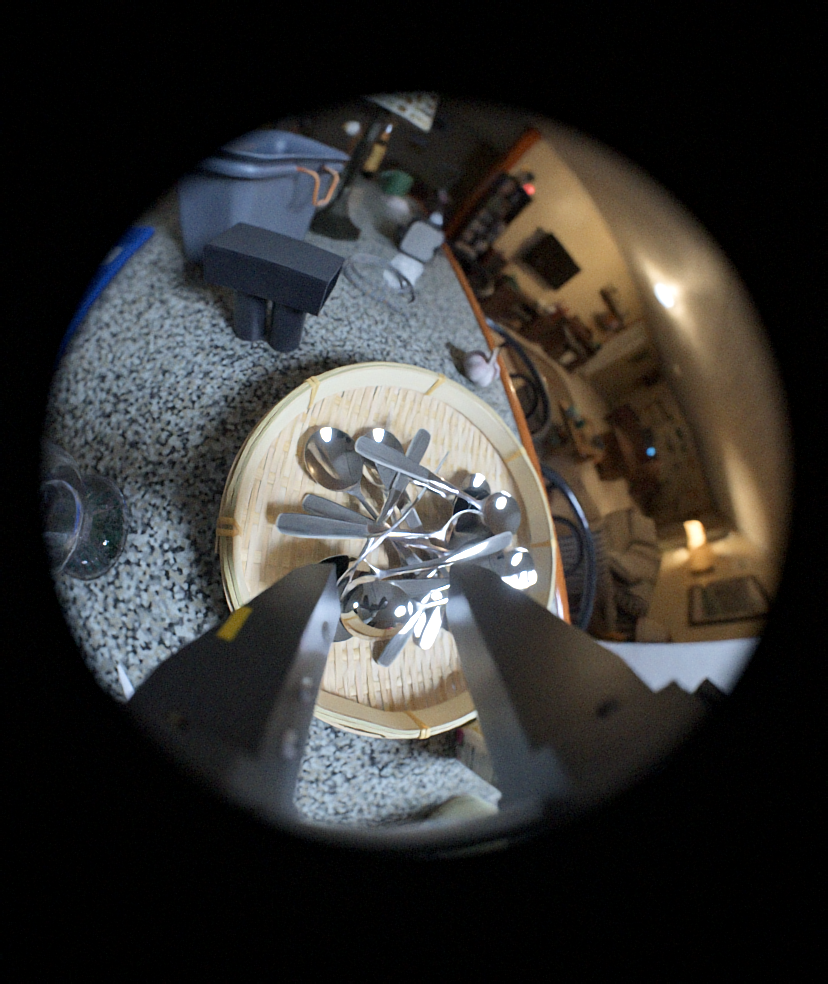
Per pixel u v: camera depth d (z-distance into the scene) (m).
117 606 0.078
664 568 2.392
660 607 1.560
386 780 0.120
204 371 0.153
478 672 0.054
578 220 1.895
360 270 0.300
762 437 0.921
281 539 0.148
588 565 0.533
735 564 1.391
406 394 0.237
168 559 0.109
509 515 0.238
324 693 0.113
